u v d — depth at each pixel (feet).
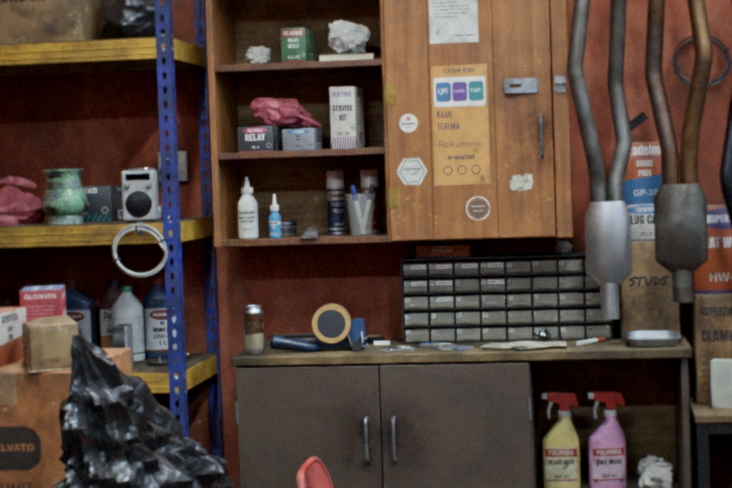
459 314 15.394
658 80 14.473
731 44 15.485
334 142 15.182
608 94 15.649
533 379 15.335
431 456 14.636
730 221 14.384
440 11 14.765
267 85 16.026
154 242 14.693
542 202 14.734
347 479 14.741
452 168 14.818
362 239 15.025
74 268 16.382
